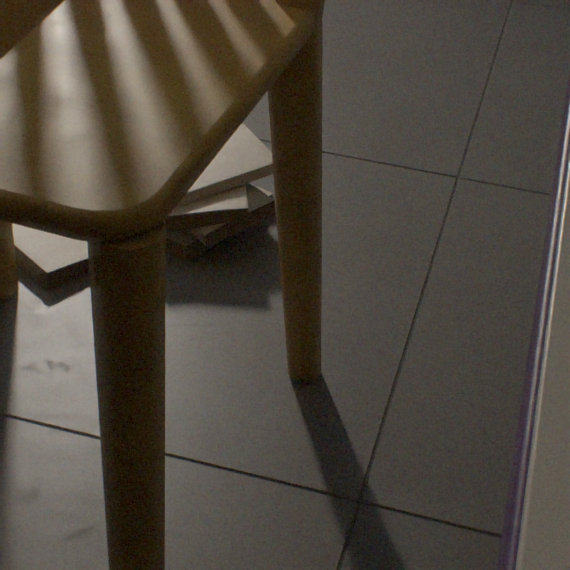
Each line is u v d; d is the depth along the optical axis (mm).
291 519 1254
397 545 1234
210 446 1333
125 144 928
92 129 943
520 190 1796
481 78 2081
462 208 1749
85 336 1473
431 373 1452
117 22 1099
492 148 1892
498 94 2037
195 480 1291
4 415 1358
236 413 1378
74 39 1067
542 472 194
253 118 1928
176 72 1027
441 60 2129
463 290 1590
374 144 1882
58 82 1002
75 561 1196
